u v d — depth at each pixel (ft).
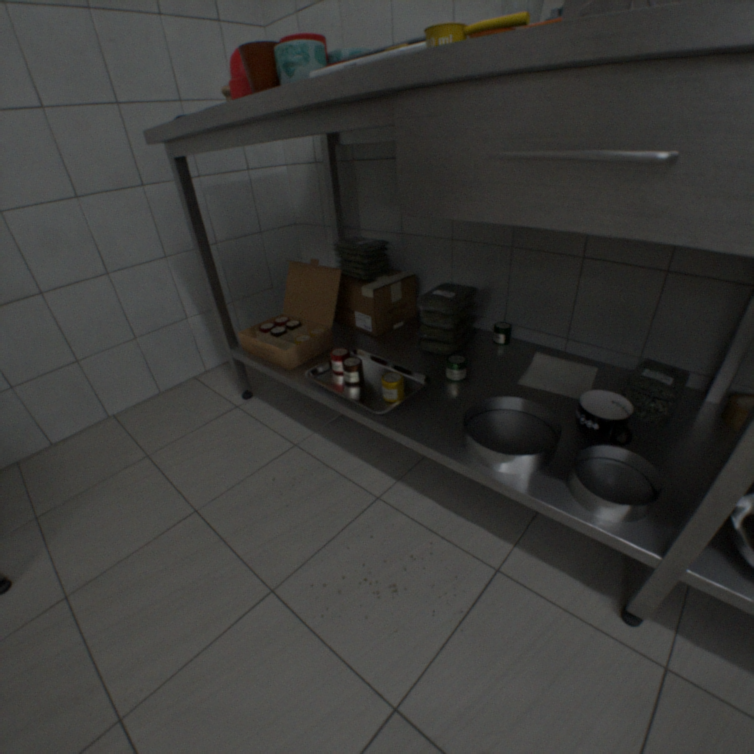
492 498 3.116
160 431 4.142
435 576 2.573
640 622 2.141
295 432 4.002
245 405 4.478
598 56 0.988
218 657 2.174
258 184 4.856
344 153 4.333
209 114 2.259
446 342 3.685
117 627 2.330
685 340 2.974
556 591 2.406
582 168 1.231
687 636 2.072
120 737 1.809
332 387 3.379
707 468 2.290
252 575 2.647
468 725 1.824
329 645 2.222
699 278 2.712
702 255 2.632
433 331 3.652
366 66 1.459
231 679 2.067
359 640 2.238
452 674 2.043
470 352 3.769
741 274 2.521
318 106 1.840
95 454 3.857
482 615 2.319
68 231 3.518
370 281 4.109
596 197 1.247
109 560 2.770
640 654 2.026
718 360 2.871
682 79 0.949
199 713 1.916
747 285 2.527
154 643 2.244
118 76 3.338
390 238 4.514
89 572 2.681
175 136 2.637
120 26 3.186
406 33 3.204
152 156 3.836
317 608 2.425
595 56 0.993
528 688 1.946
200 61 3.808
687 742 1.649
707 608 2.192
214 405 4.517
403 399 3.050
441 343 3.687
